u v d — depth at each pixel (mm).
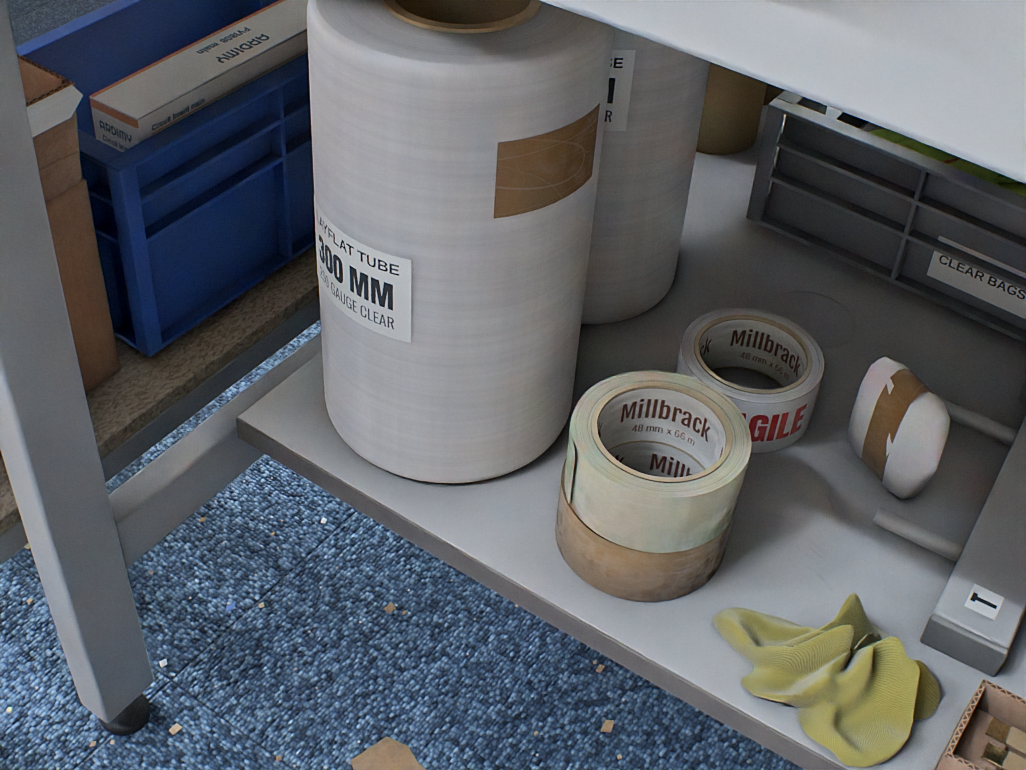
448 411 780
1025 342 953
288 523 1085
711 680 723
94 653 841
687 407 771
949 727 703
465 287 717
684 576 753
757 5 243
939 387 925
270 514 1092
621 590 760
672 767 924
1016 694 721
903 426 801
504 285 723
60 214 798
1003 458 872
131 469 1122
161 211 871
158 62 886
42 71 767
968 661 733
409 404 780
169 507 855
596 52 664
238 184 910
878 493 841
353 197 701
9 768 889
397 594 1035
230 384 958
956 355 954
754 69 252
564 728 947
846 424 890
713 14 250
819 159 984
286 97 929
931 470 803
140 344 909
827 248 1025
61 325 688
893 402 807
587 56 657
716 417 754
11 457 721
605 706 963
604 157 855
